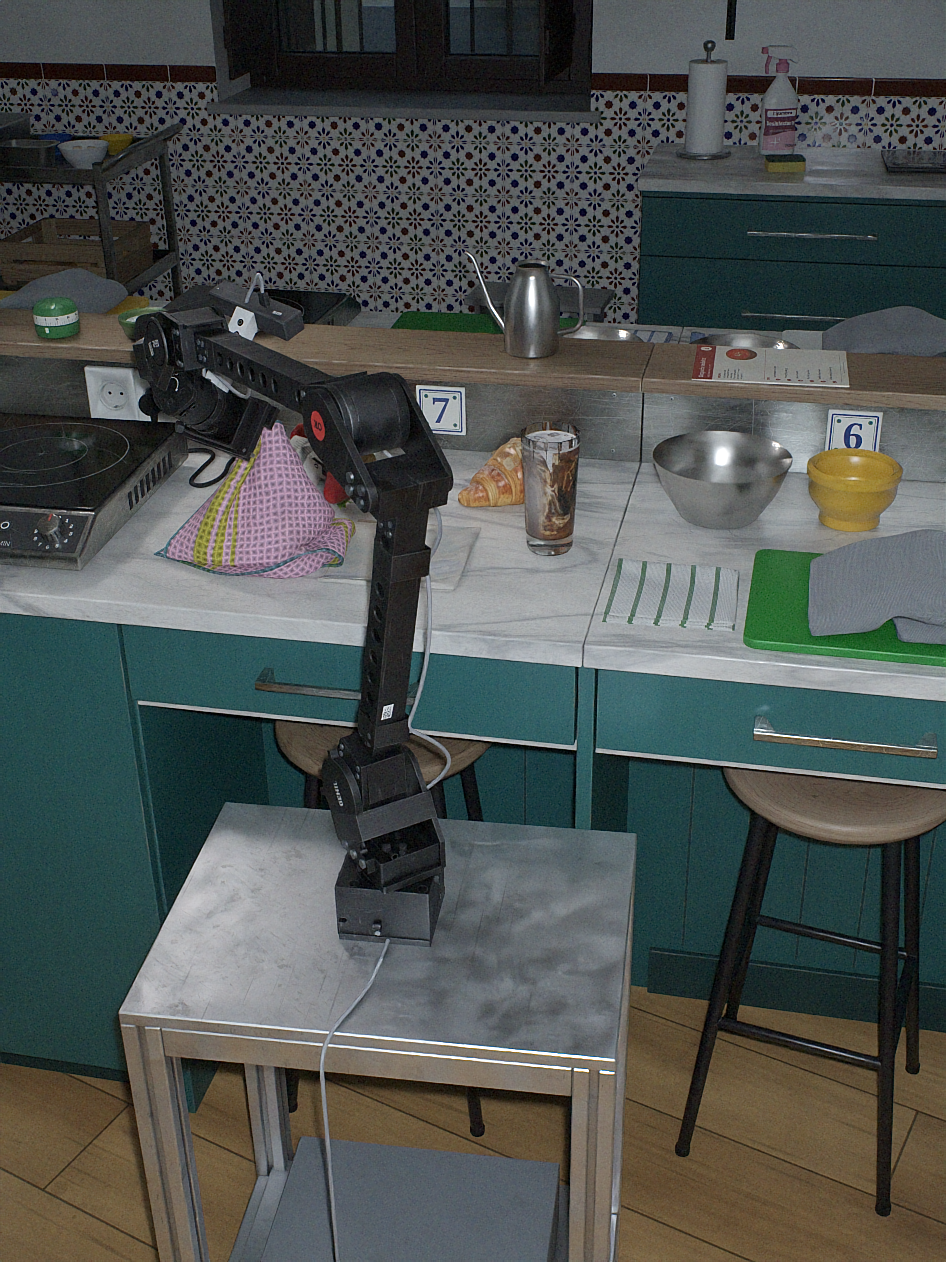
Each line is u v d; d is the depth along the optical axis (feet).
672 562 6.142
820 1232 6.802
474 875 5.363
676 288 12.924
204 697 6.170
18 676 6.324
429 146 14.291
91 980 7.086
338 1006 4.784
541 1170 6.095
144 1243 6.801
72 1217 6.933
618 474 6.960
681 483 6.261
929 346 7.922
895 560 5.703
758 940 7.915
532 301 6.927
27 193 15.377
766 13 13.155
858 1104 7.468
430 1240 5.805
